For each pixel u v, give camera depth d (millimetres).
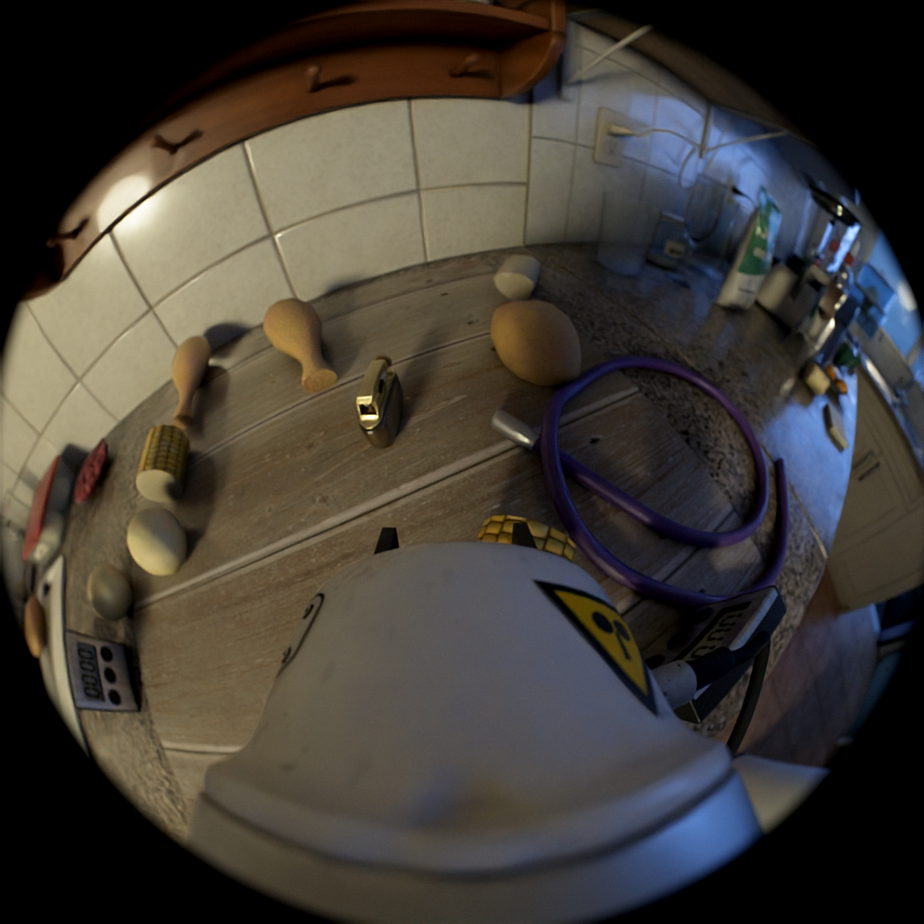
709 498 175
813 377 233
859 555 534
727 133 186
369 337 275
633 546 163
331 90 112
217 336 307
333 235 291
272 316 236
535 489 186
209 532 173
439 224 341
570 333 211
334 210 263
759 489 173
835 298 154
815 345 229
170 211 134
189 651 124
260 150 146
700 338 286
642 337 277
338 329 289
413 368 246
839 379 250
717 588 142
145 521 128
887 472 357
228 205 181
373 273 366
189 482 196
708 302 350
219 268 238
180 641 126
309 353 232
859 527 548
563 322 214
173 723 87
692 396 232
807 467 185
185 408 220
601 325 286
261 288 296
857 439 533
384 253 347
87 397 193
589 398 224
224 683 117
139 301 185
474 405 222
